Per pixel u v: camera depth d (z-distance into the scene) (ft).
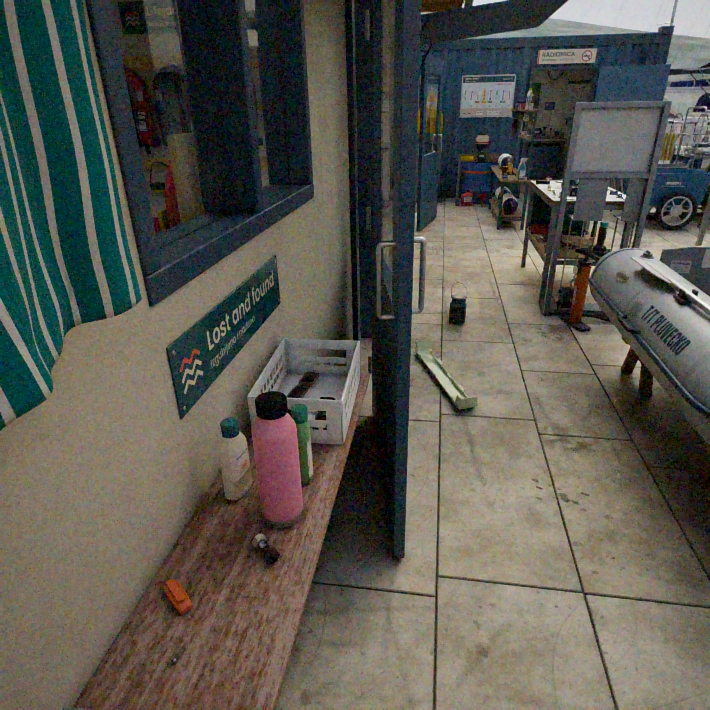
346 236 7.361
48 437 1.803
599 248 13.930
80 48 1.443
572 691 4.739
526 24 13.822
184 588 2.491
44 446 1.787
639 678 4.840
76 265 1.582
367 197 10.673
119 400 2.203
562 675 4.874
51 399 1.808
